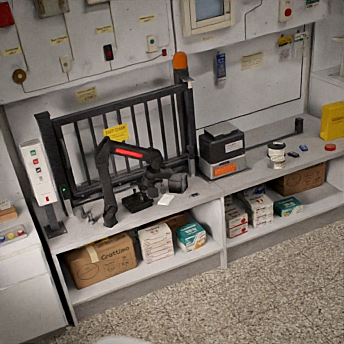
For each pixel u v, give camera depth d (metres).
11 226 2.225
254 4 2.382
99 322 2.502
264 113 2.898
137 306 2.560
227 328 2.340
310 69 2.894
